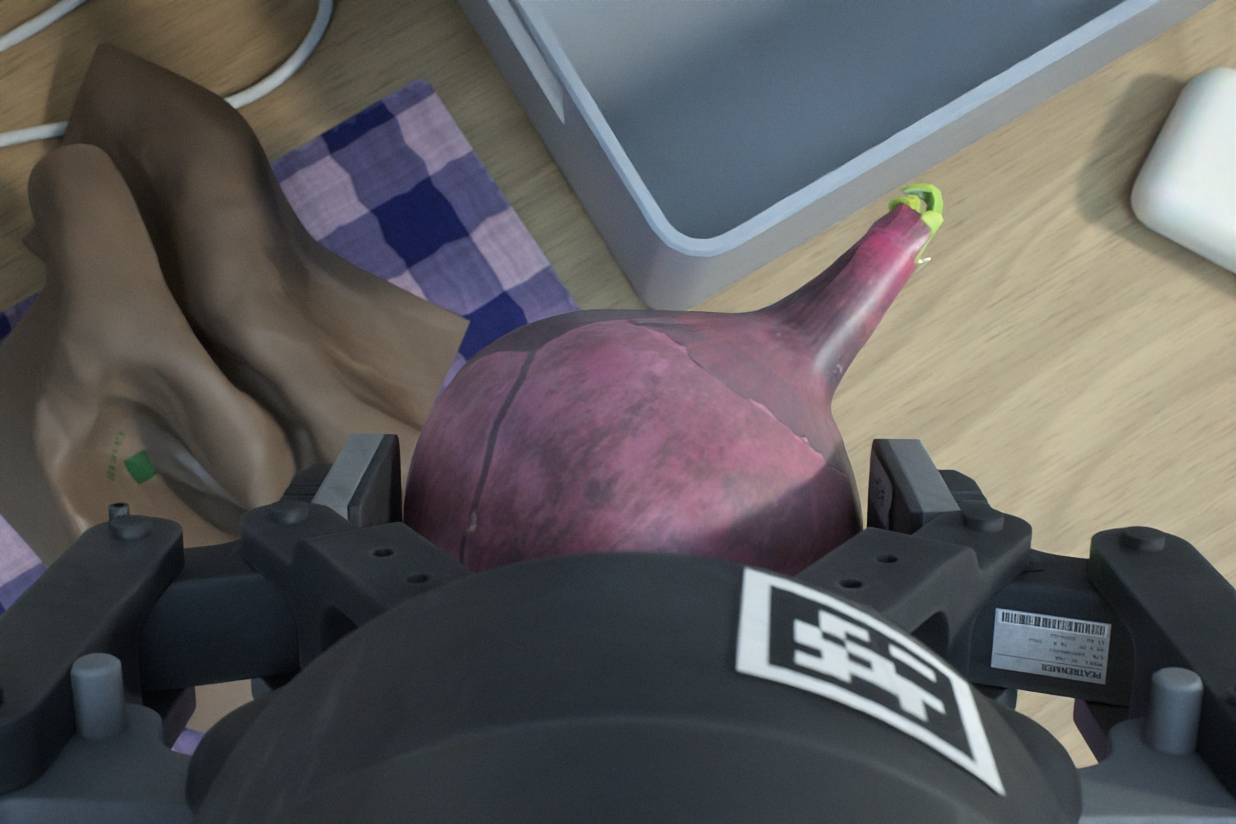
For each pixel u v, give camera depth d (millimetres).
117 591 182
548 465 227
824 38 519
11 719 152
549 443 228
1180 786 155
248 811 103
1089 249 518
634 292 511
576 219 513
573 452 226
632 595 114
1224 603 179
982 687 204
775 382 242
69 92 511
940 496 217
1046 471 510
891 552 180
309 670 123
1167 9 459
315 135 513
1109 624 195
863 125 516
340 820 92
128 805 152
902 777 96
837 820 88
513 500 228
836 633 114
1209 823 150
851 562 177
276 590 202
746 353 243
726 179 513
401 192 510
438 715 100
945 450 509
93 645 169
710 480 224
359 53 516
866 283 253
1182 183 494
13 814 153
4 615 175
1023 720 155
